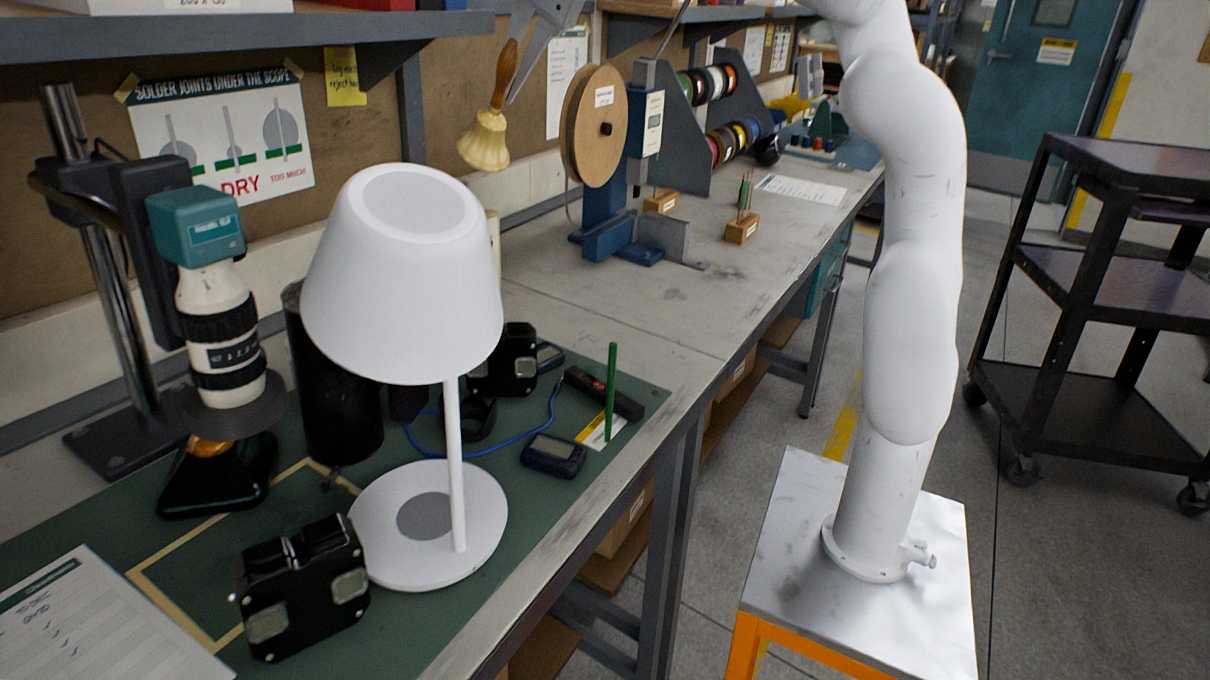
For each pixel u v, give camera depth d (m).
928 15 4.359
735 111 2.426
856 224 4.950
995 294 2.637
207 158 1.018
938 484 2.390
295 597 0.582
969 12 7.082
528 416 0.950
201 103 0.990
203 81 0.985
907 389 0.694
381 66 1.163
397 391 0.889
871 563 0.874
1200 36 4.188
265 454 0.798
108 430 0.840
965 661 0.776
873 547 0.863
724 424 2.268
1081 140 2.324
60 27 0.599
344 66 1.189
